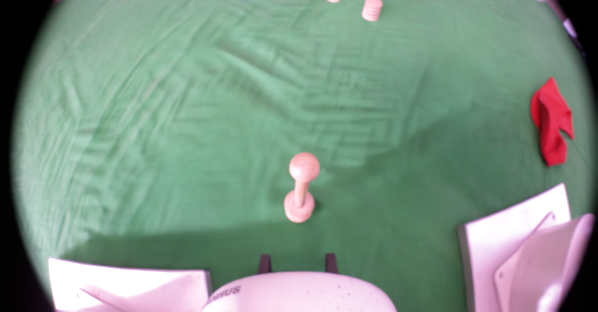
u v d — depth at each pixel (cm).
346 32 28.7
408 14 31.1
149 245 19.2
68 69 26.3
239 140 23.1
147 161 22.0
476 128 24.9
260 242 20.1
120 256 18.5
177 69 25.9
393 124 24.4
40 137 22.1
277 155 22.8
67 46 28.3
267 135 23.4
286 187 21.8
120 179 21.1
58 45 28.7
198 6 30.1
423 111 25.2
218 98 24.6
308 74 26.0
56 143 22.0
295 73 26.0
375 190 22.0
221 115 24.0
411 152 23.5
